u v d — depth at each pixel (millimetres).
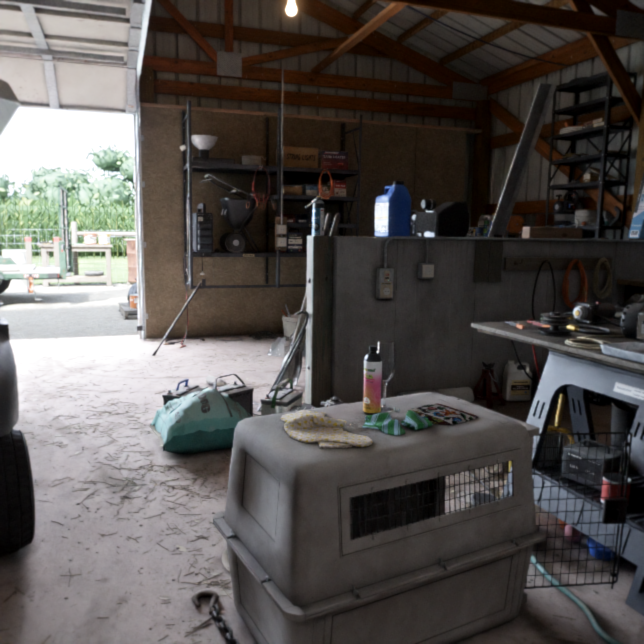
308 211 6571
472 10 4513
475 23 6266
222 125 6435
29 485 2037
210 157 6444
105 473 2897
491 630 1784
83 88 5760
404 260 3970
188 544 2252
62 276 9241
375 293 3938
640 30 5022
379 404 1811
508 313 4292
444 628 1676
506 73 6994
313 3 6675
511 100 7142
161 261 6438
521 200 7036
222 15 6459
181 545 2244
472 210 7694
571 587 2008
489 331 2527
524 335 2334
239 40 6539
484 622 1747
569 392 2550
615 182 5408
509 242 4209
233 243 6121
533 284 4325
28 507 2032
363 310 3928
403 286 3996
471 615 1721
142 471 2929
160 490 2718
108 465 2992
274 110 6783
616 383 2162
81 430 3512
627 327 2162
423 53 7251
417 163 7220
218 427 3172
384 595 1522
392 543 1519
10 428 1901
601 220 5416
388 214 3903
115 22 4371
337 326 3886
